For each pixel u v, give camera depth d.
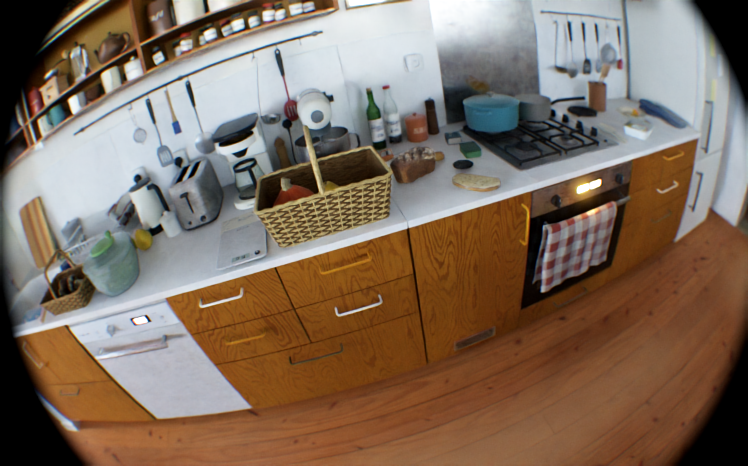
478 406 1.326
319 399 1.489
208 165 1.313
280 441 1.303
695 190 1.550
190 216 1.200
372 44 1.400
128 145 1.294
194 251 1.105
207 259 1.049
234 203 1.297
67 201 1.284
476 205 1.074
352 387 1.412
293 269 1.031
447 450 1.177
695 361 1.073
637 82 1.705
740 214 1.628
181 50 0.996
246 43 1.265
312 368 1.283
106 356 0.950
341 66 1.421
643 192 1.326
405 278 1.161
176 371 1.142
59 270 1.245
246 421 1.402
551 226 1.159
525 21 1.487
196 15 0.949
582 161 1.173
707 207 1.743
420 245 1.108
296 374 1.282
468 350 1.594
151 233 1.261
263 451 1.257
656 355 1.220
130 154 1.318
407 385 1.493
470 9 1.407
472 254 1.187
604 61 1.696
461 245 1.153
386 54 1.439
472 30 1.466
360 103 1.528
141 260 1.122
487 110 1.344
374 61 1.443
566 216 1.232
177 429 1.342
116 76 0.946
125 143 1.284
